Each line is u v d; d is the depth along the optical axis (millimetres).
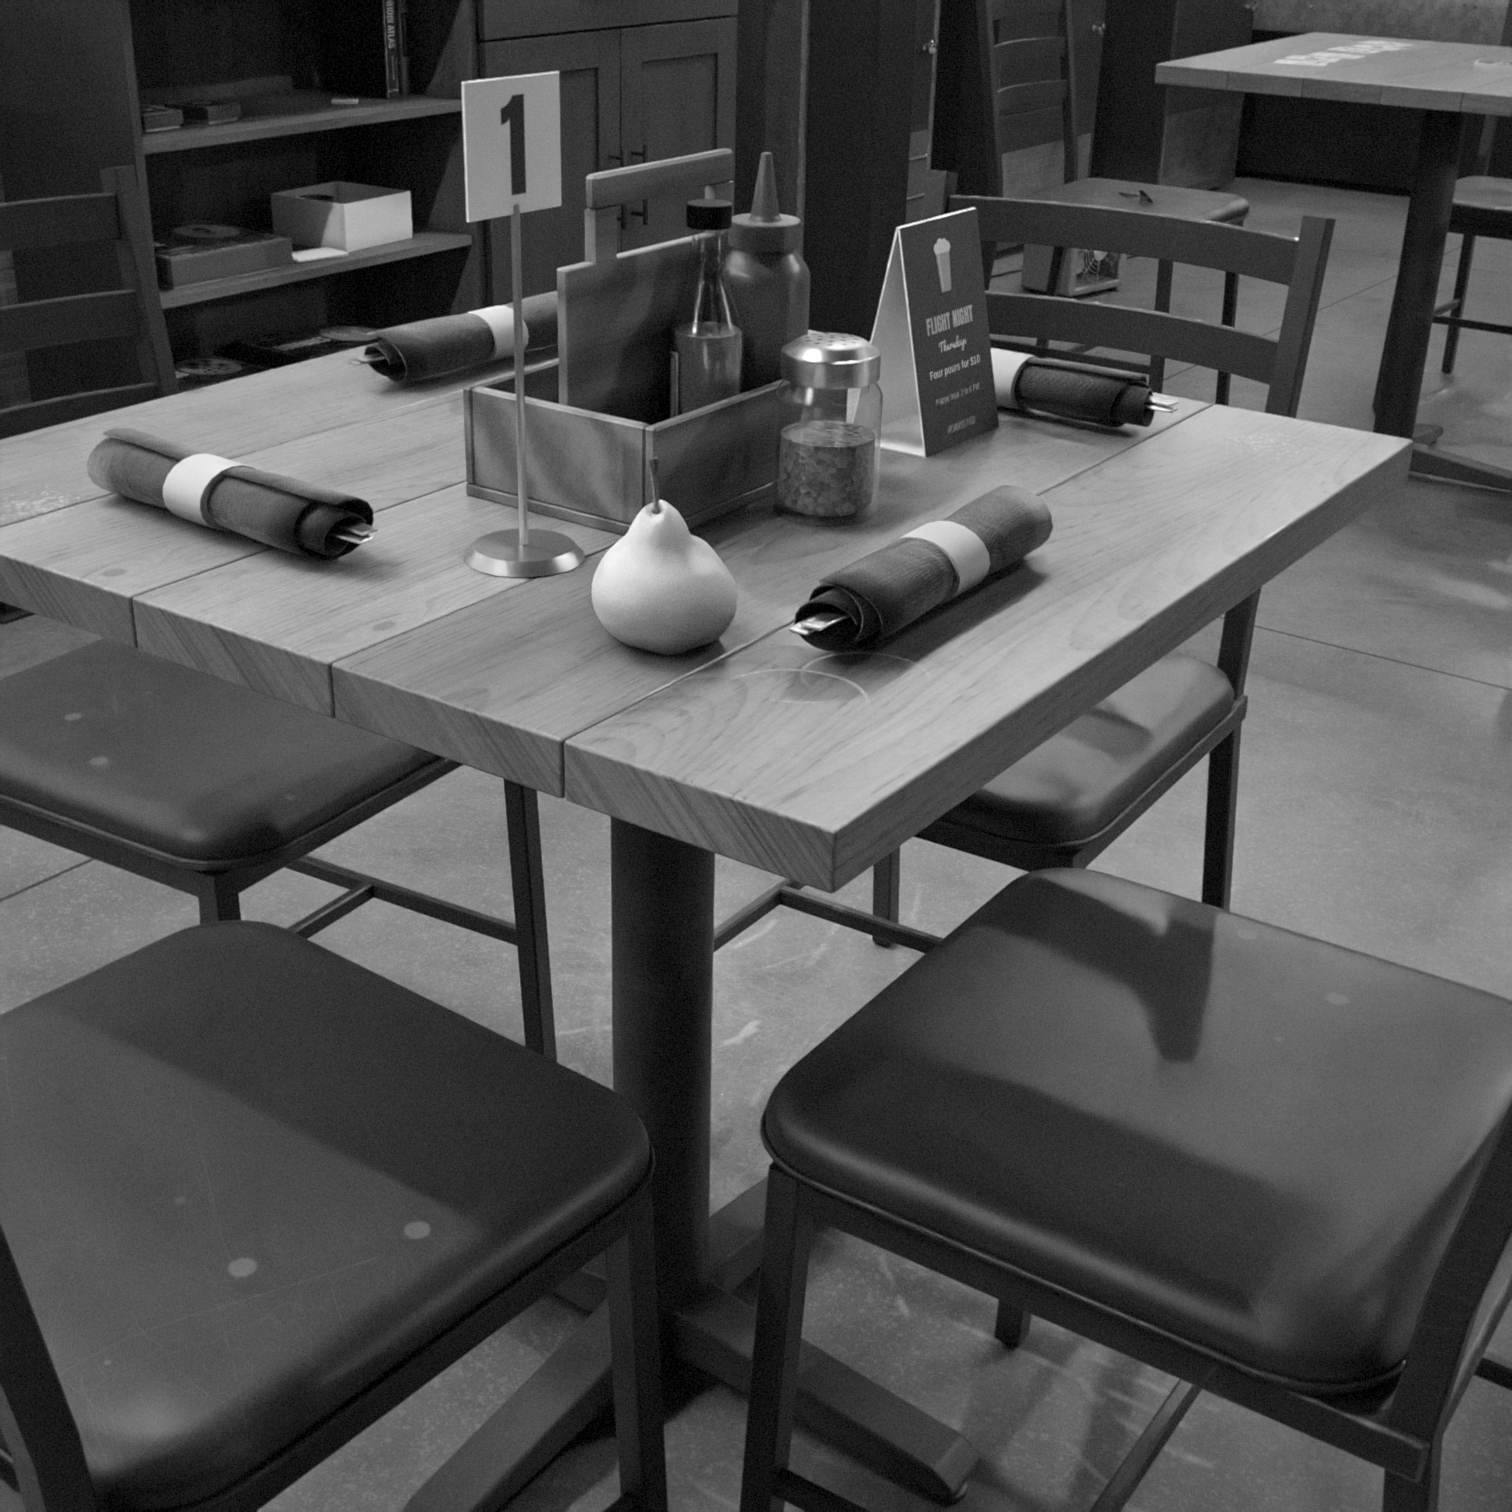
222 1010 1249
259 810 1507
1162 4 6205
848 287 3315
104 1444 925
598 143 4224
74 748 1591
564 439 1197
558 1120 1154
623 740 934
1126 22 6292
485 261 4067
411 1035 1230
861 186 3236
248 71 3909
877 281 3326
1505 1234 934
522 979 1911
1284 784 2638
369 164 4137
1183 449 1387
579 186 4219
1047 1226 1085
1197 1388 1373
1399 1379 1039
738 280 1250
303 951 1319
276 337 4046
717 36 4445
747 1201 1740
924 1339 1662
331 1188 1091
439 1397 1589
